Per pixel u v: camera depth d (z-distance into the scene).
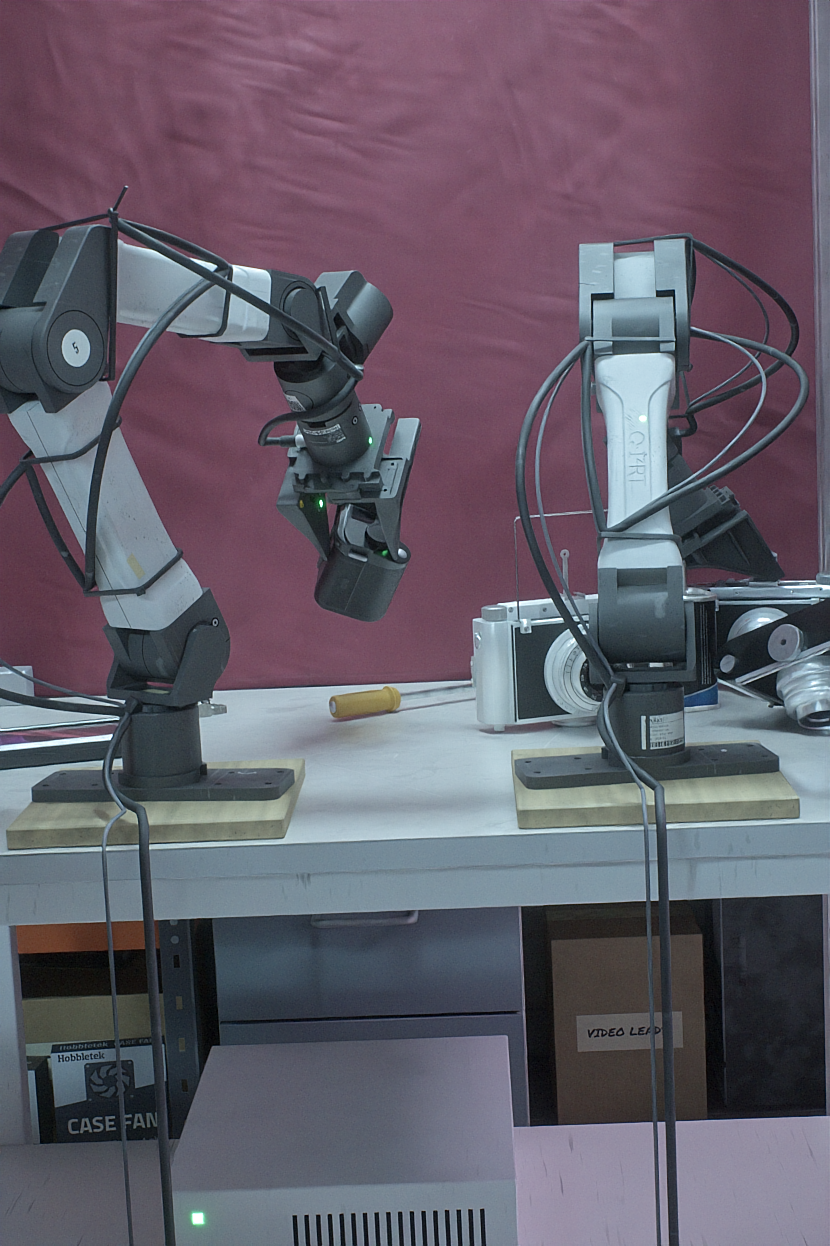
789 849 1.492
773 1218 1.916
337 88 2.059
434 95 2.055
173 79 2.062
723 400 1.944
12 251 1.507
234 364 2.098
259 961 2.308
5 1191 2.058
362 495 1.761
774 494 2.113
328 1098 1.938
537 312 2.093
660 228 2.069
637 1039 2.715
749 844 1.492
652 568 1.596
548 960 2.801
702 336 1.880
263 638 2.145
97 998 2.553
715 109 2.049
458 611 2.135
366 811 1.587
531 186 2.074
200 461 2.115
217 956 2.309
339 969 2.307
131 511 1.539
